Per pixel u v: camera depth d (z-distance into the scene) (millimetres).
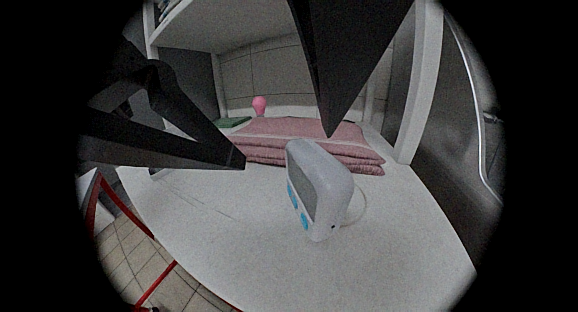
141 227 355
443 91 126
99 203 614
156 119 325
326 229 69
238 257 77
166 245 74
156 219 94
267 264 74
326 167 62
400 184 137
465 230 75
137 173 175
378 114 423
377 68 340
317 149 83
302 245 87
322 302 51
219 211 115
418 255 62
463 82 83
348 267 68
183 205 117
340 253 78
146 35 168
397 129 309
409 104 142
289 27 303
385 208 109
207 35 266
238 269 69
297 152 80
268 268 72
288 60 421
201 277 60
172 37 205
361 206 115
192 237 86
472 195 77
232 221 106
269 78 481
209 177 166
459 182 101
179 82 374
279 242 90
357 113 451
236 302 50
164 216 100
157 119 329
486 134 223
